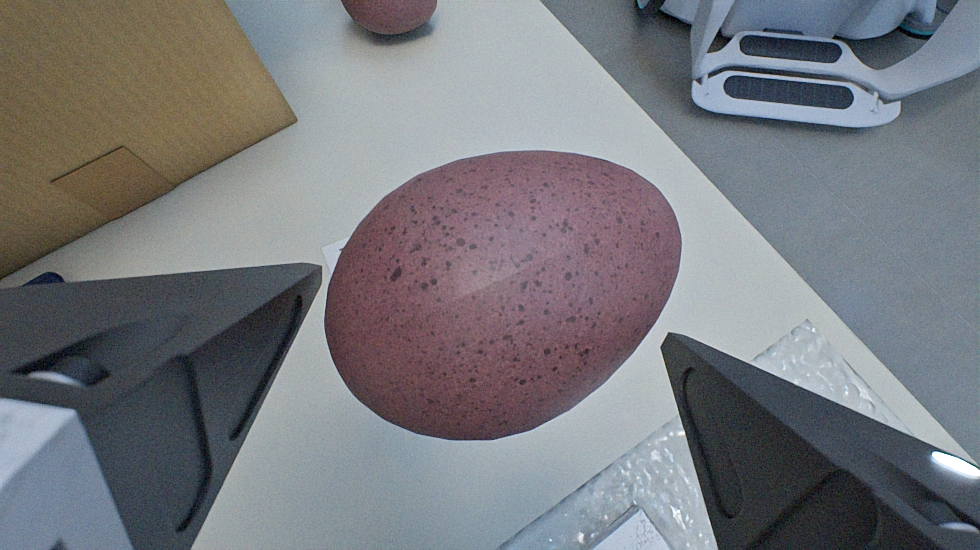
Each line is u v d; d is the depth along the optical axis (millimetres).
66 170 295
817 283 1144
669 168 350
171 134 317
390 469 284
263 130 359
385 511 276
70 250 339
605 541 259
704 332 308
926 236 1179
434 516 275
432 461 285
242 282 80
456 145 361
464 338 73
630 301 81
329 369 305
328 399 299
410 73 386
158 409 50
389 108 375
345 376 88
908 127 1289
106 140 294
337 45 398
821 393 293
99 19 241
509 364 75
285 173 357
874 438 70
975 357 1075
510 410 79
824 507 60
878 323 1107
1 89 241
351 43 399
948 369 1068
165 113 302
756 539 70
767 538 68
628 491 277
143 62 270
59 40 239
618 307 79
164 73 282
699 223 334
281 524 275
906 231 1185
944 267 1150
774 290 316
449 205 79
